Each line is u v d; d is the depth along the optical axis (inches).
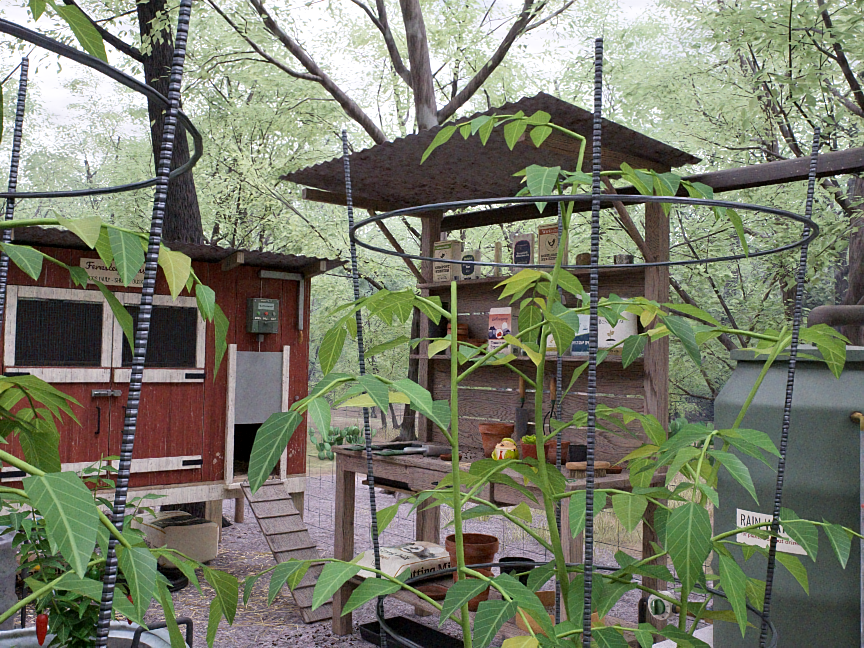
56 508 10.57
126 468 13.81
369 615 170.26
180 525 205.20
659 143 123.21
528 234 149.92
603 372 138.79
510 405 155.19
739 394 92.36
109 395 170.82
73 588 20.82
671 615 108.97
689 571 21.58
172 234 249.76
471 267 160.77
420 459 140.95
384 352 647.35
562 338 26.58
